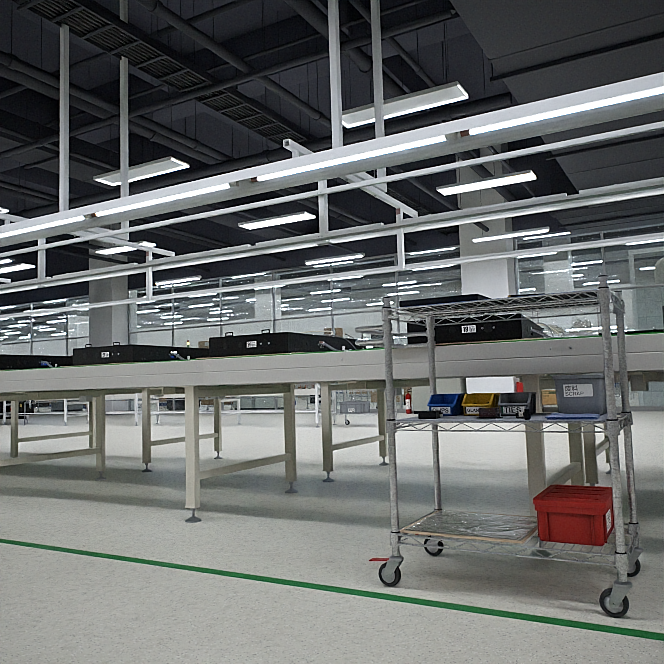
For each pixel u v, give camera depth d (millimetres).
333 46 4019
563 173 10519
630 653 1543
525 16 4785
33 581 2282
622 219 11100
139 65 5988
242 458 5964
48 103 10471
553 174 10596
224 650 1634
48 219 4355
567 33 5041
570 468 2965
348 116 6077
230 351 3146
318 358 2868
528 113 2813
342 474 4717
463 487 3987
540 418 2000
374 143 3188
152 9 4823
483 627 1732
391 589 2073
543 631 1693
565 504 1906
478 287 12487
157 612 1926
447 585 2096
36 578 2317
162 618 1875
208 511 3469
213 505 3640
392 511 2107
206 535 2908
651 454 5329
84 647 1680
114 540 2866
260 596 2044
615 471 1791
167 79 6326
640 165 8286
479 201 12571
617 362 2273
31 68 5814
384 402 5197
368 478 4482
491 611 1848
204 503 3712
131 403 17738
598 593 1974
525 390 2451
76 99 7071
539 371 2401
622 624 1724
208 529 3030
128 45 5634
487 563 2331
